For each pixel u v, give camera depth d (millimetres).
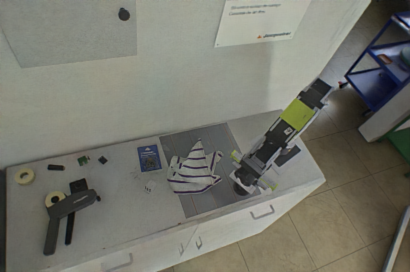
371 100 2710
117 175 1047
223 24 808
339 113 2725
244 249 1846
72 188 961
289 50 1024
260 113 1342
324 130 2565
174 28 763
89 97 862
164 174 1081
